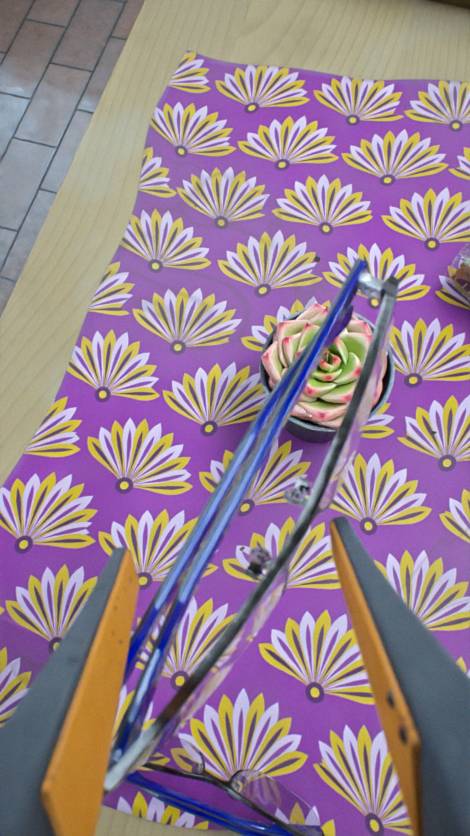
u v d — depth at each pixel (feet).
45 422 1.377
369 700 1.183
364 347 1.136
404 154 1.569
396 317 1.429
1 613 1.254
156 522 1.301
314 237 1.501
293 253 1.490
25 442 1.367
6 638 1.239
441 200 1.523
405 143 1.579
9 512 1.317
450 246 1.482
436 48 1.674
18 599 1.261
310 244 1.496
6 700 1.203
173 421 1.369
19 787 0.266
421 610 1.230
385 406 1.364
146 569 1.272
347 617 1.231
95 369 1.413
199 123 1.619
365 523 1.286
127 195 1.560
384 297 0.485
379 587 0.378
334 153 1.577
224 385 1.392
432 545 1.268
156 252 1.503
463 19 1.703
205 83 1.659
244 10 1.739
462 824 0.224
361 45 1.686
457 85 1.629
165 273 1.484
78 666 0.346
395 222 1.508
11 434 1.374
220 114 1.627
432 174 1.547
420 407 1.360
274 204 1.534
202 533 0.473
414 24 1.703
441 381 1.377
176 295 1.466
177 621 0.457
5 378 1.416
